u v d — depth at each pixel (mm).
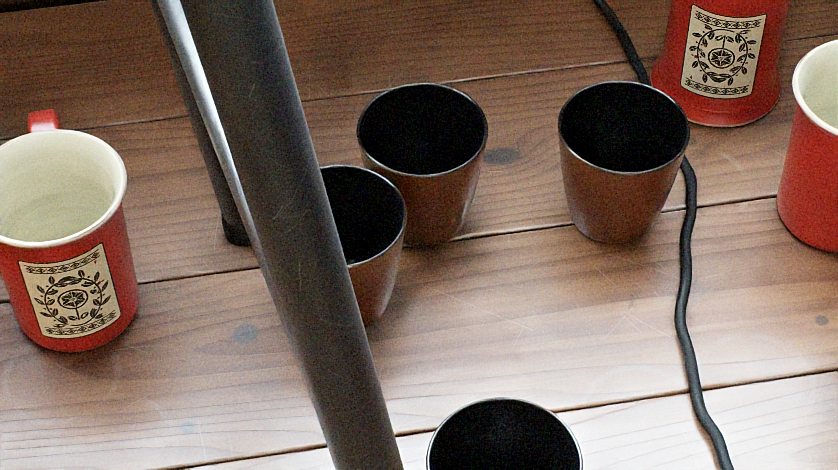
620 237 995
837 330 961
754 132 1070
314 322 484
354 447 527
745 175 1044
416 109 999
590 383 936
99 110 1088
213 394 933
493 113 1083
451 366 945
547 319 968
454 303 976
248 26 407
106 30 1141
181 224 1019
